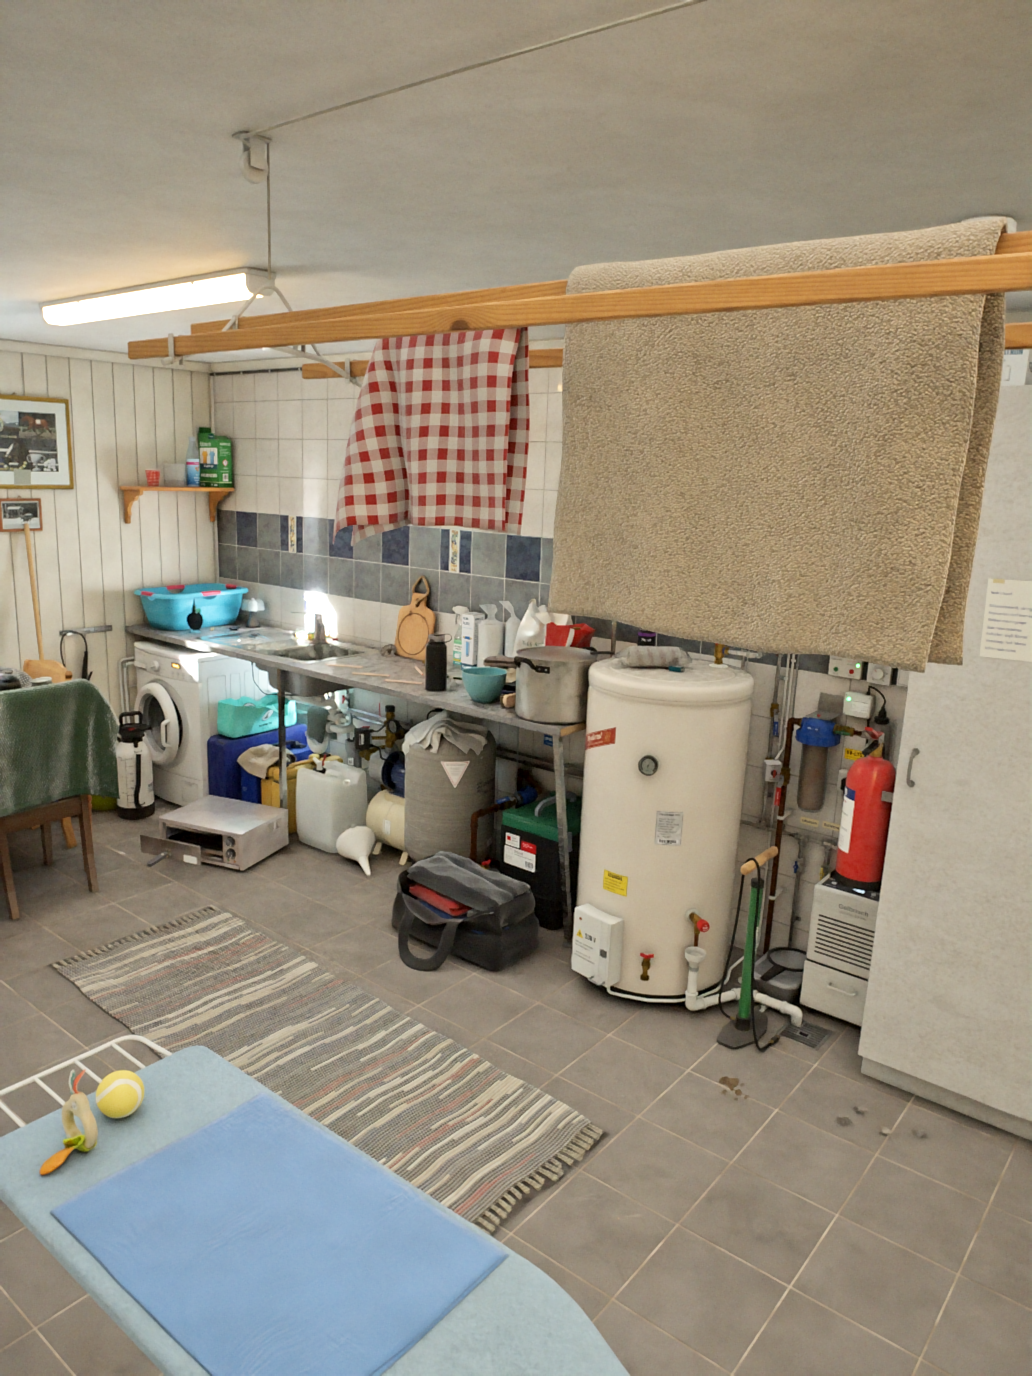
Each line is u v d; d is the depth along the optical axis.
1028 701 2.527
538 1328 1.093
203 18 1.168
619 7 1.107
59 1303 2.108
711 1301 2.183
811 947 3.341
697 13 1.114
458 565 4.504
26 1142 1.359
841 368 1.003
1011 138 1.466
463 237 2.263
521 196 1.904
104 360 4.944
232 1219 1.231
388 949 3.751
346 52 1.256
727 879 3.391
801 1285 2.234
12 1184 1.278
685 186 1.795
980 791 2.638
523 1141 2.688
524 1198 2.482
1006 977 2.668
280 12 1.147
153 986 3.409
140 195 1.978
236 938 3.775
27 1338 2.017
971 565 0.999
